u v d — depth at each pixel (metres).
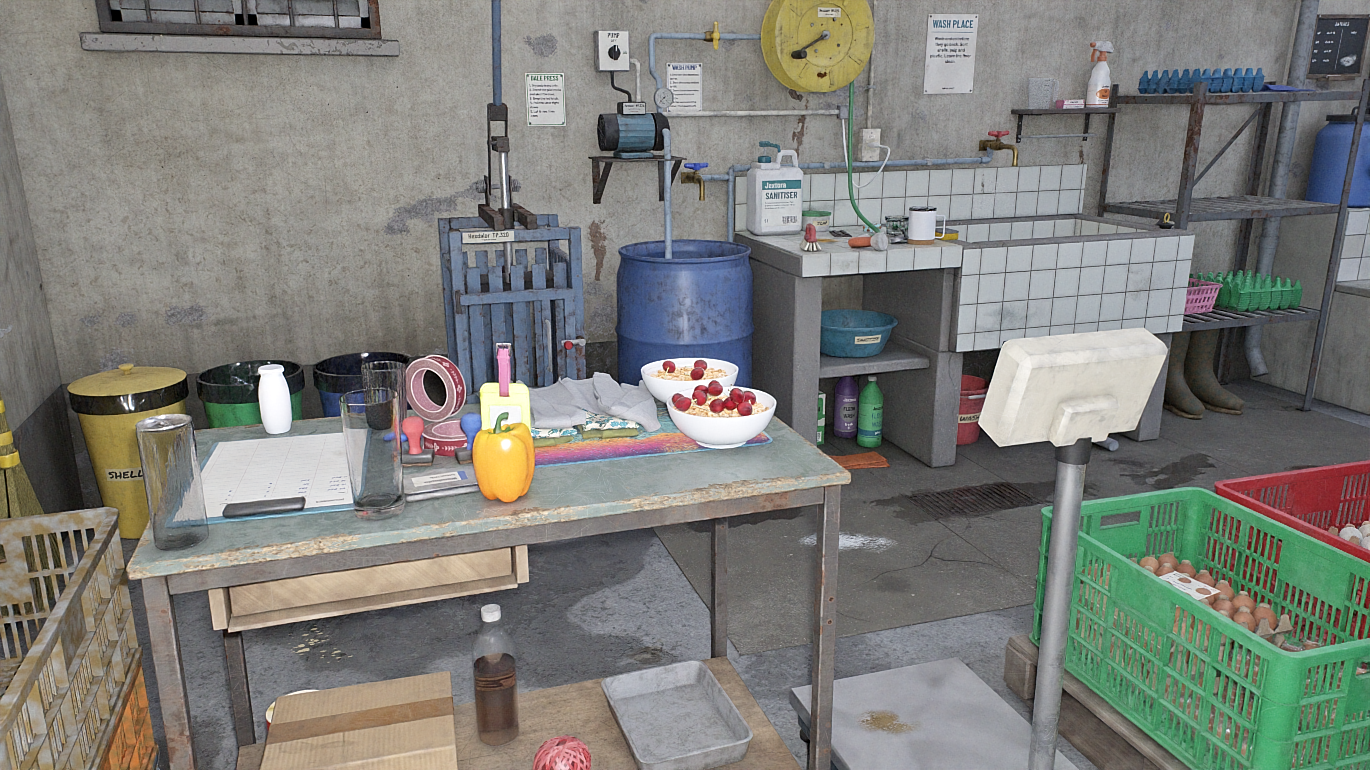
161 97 3.028
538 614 2.579
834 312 3.703
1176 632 1.906
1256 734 1.640
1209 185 4.303
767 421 1.471
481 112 3.315
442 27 3.212
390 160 3.267
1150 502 2.197
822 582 1.440
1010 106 3.913
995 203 3.994
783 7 3.353
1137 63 4.037
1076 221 4.063
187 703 1.217
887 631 2.491
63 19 2.907
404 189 3.303
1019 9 3.817
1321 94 3.774
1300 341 4.389
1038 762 1.592
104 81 2.975
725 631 1.953
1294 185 4.442
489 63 3.283
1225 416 4.109
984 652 2.399
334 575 1.290
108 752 1.409
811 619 2.538
